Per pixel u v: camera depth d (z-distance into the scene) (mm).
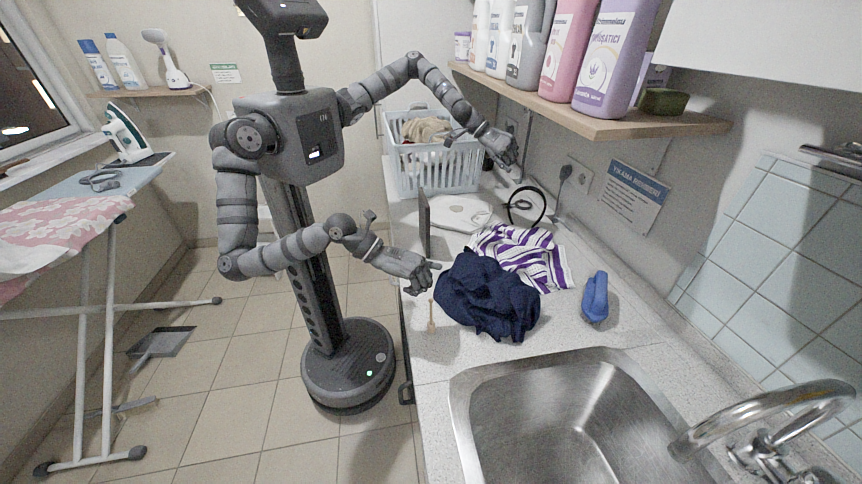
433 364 668
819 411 416
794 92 499
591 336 728
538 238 973
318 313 1266
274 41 634
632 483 654
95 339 1635
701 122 579
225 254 629
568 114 628
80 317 1325
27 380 1317
